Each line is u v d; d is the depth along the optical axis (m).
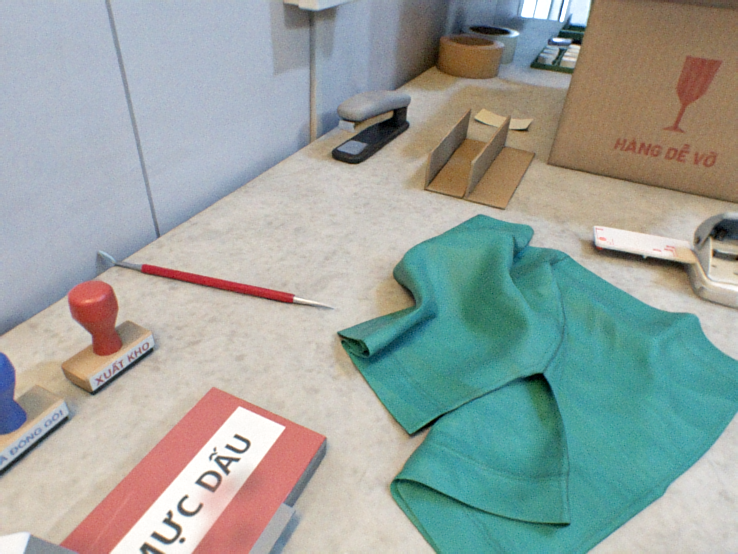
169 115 0.404
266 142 0.536
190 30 0.398
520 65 0.963
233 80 0.460
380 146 0.591
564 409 0.294
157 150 0.403
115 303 0.276
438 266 0.368
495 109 0.741
